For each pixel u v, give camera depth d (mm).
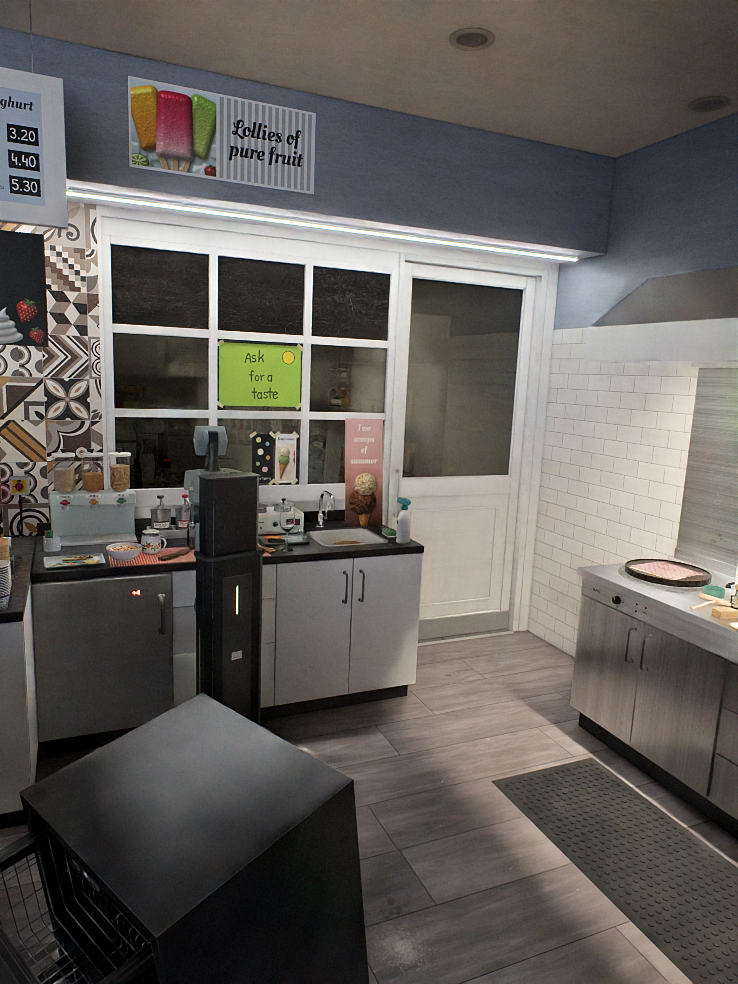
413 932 2281
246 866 1342
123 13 2664
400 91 3288
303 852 1466
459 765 3275
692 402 3668
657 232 3849
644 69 2954
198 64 3086
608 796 3072
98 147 3032
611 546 4259
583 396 4449
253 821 1453
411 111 3531
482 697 3984
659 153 3818
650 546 3970
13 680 2562
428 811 2919
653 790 3138
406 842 2720
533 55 2869
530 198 3940
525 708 3872
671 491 3817
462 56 2904
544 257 4423
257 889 1376
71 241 3449
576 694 3598
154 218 3583
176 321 3759
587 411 4419
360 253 4083
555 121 3586
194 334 3787
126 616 3152
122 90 3029
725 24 2562
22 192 2423
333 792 1523
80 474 3661
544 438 4831
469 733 3574
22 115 2383
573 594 4601
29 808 1562
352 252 4063
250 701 2778
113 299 3614
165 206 3320
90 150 3022
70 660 3087
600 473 4328
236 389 3956
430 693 4007
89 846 1413
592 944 2263
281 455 4134
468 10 2539
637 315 3073
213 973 1318
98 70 2980
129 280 3629
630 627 3230
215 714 1839
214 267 3765
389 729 3581
